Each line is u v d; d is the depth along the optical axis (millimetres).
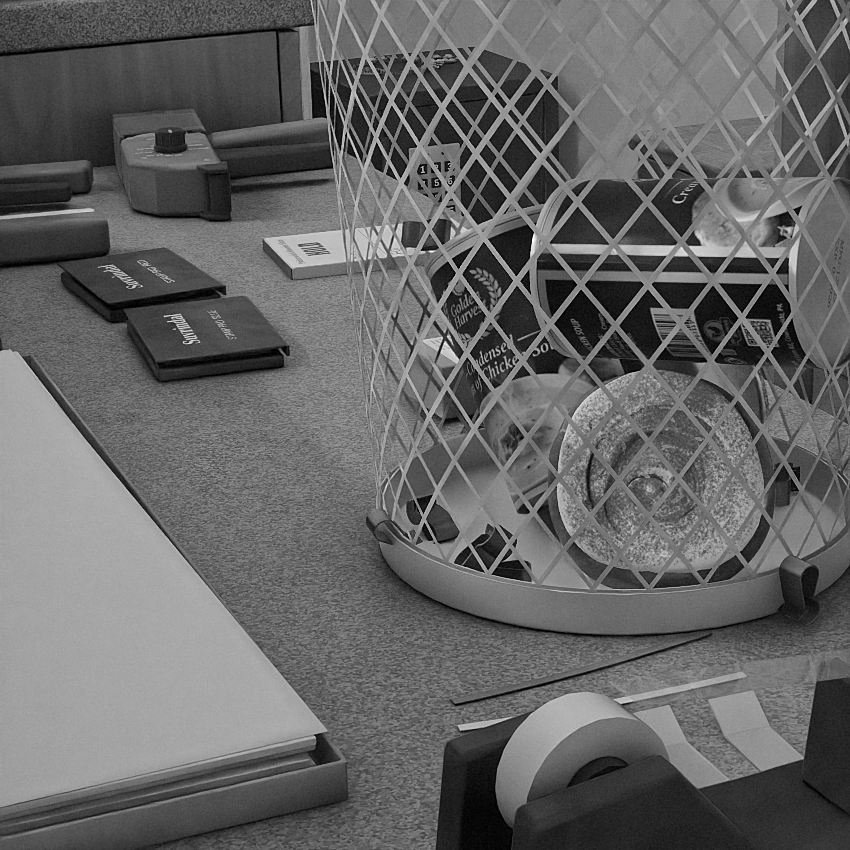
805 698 787
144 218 1543
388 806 720
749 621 853
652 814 606
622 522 851
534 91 3769
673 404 850
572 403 911
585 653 829
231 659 784
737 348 834
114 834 692
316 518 973
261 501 996
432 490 1000
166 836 700
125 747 721
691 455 848
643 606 837
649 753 626
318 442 1072
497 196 3808
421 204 1560
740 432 845
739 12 3256
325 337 1245
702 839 619
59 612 829
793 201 812
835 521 872
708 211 831
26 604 837
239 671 774
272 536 954
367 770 745
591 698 628
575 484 855
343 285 1353
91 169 1637
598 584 835
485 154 3772
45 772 705
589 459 856
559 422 910
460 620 862
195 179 1528
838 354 843
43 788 695
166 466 1045
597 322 863
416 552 881
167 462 1050
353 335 1248
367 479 1019
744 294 815
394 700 795
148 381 1175
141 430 1097
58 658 789
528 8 3983
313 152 1623
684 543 828
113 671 777
